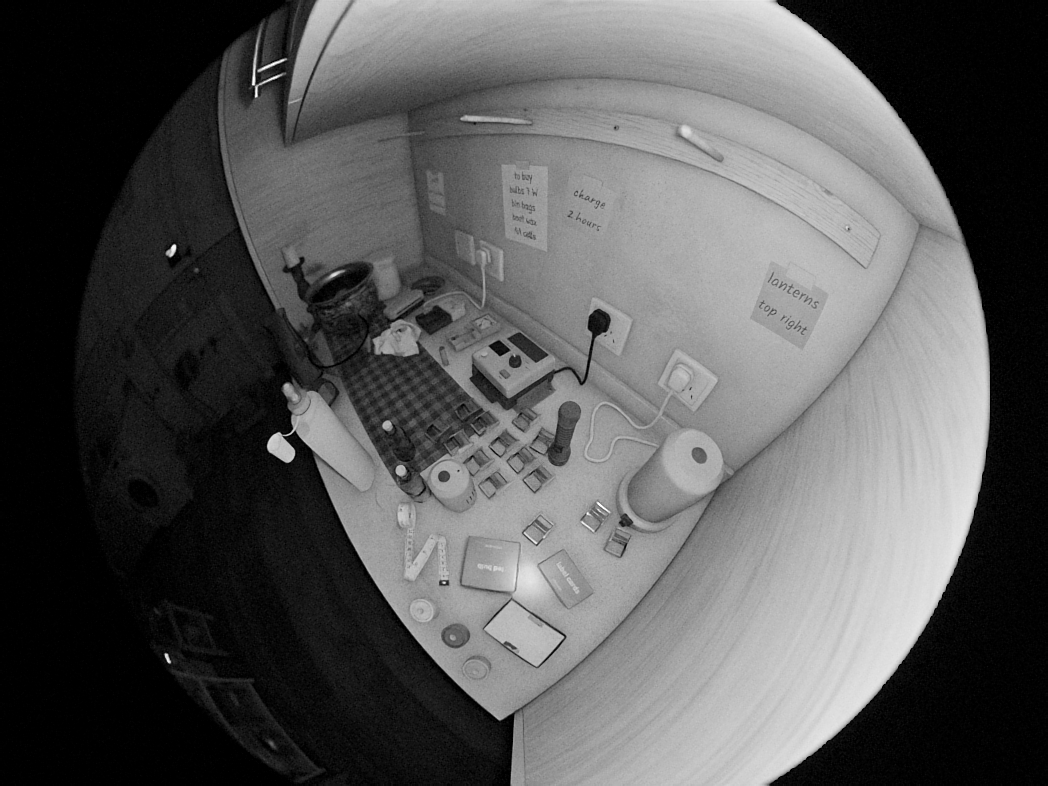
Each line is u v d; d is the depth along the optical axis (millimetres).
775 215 195
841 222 124
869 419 118
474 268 730
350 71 97
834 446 161
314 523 1099
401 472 367
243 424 1327
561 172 373
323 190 516
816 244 172
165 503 667
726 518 320
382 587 340
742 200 216
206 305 963
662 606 271
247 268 1118
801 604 84
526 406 550
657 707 103
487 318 701
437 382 596
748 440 378
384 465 474
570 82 244
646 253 362
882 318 128
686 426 477
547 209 443
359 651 741
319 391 498
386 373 609
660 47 79
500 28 79
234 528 942
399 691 648
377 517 412
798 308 229
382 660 739
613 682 182
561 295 548
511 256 591
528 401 573
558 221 443
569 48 119
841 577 66
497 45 114
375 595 938
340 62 70
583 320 542
